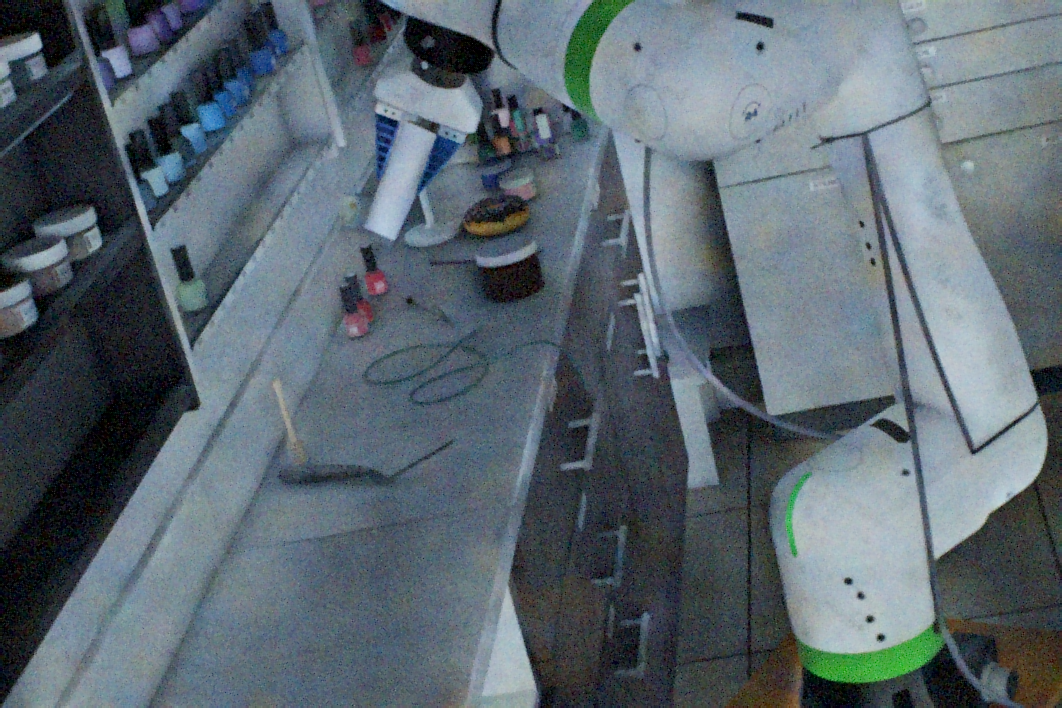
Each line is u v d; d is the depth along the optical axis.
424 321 2.779
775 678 1.918
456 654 1.897
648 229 1.826
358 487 2.311
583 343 2.881
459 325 2.731
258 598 2.108
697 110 1.627
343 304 2.887
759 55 1.649
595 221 3.228
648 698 2.874
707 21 1.654
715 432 4.211
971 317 1.789
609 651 2.628
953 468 1.758
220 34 2.569
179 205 2.124
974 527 1.797
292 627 2.029
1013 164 3.751
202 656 2.017
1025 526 3.540
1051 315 3.858
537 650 2.243
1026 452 1.818
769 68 1.652
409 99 2.147
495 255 2.751
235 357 2.437
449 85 2.127
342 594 2.070
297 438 2.494
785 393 3.976
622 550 2.641
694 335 4.061
